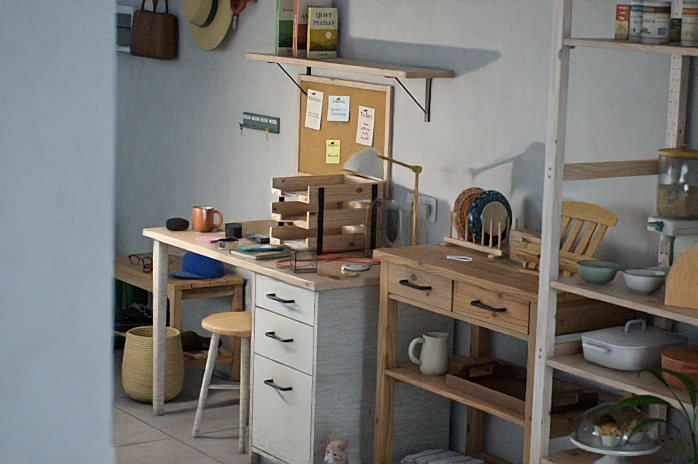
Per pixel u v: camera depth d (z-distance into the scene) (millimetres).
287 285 5454
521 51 5312
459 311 4927
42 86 1800
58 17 1798
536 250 4921
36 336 1840
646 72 4852
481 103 5497
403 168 5885
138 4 7494
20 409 1842
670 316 4128
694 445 3853
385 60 5934
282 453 5548
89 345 1880
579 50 5085
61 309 1853
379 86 5946
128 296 7429
